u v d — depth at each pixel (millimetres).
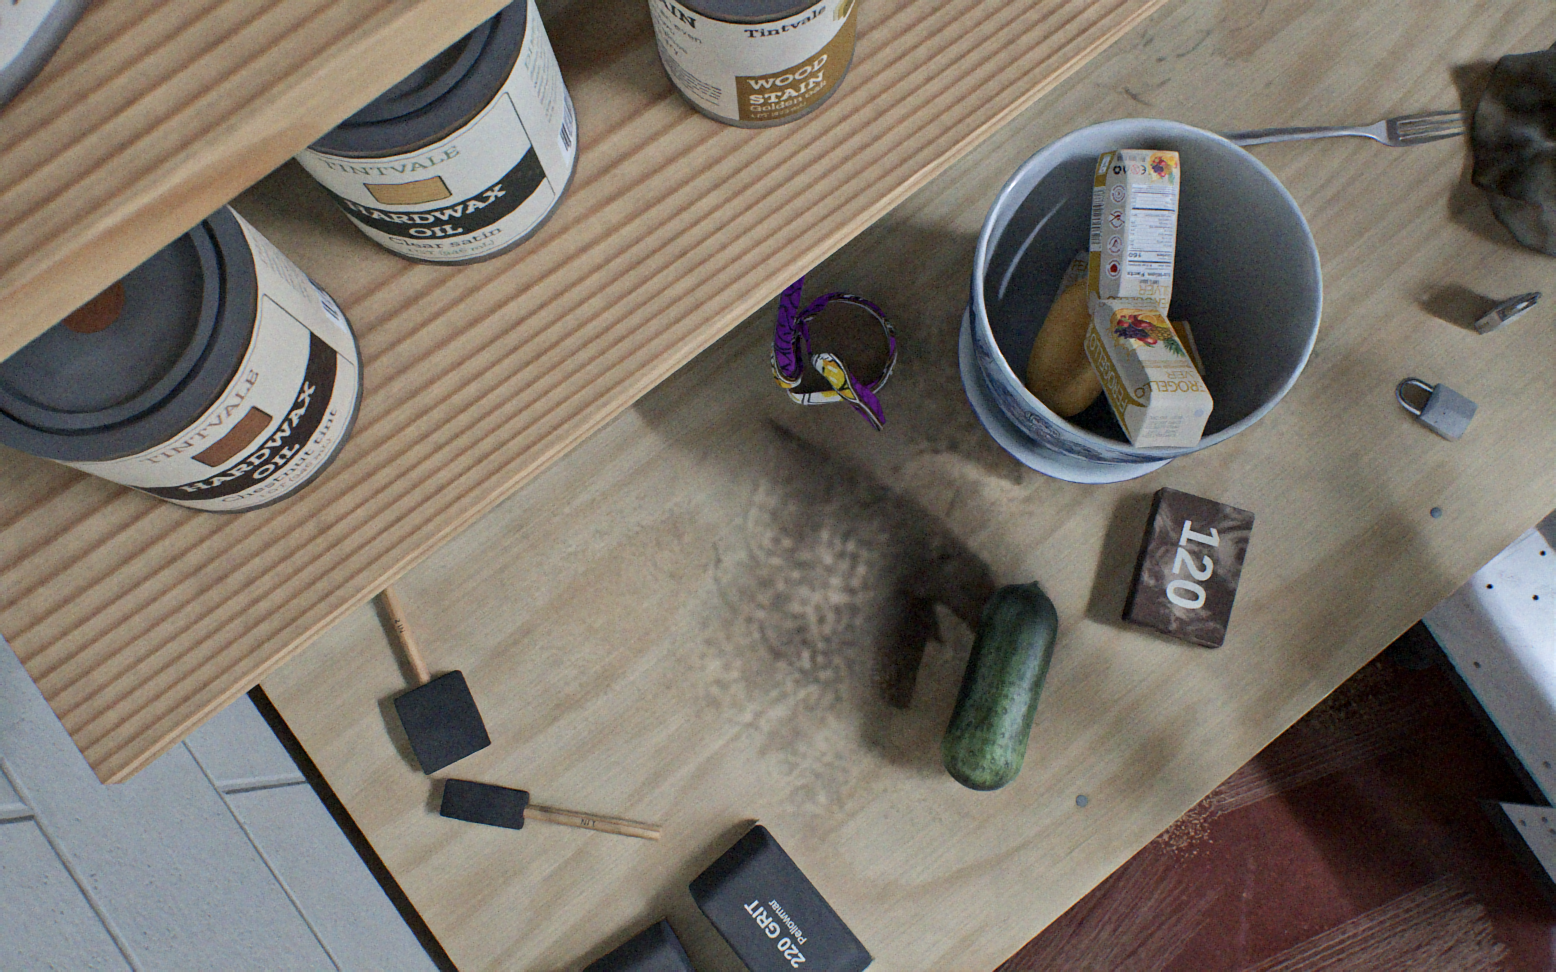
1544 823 1623
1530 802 1809
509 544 992
